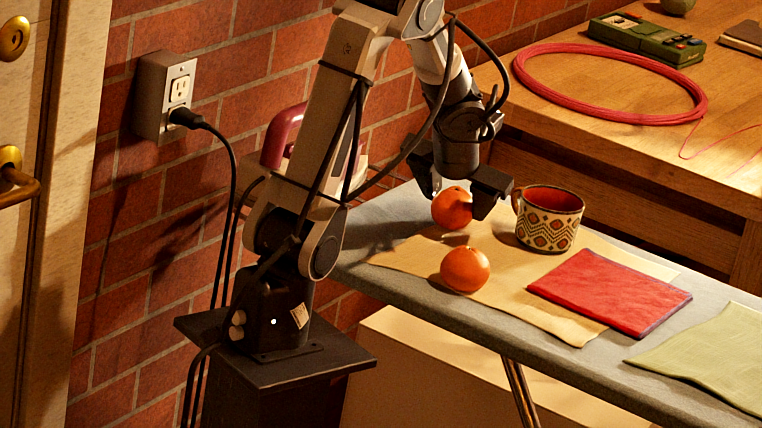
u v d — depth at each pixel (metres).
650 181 2.972
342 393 3.057
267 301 1.945
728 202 2.738
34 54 2.018
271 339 1.974
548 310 2.195
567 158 3.042
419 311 2.172
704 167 2.780
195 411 2.343
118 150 2.227
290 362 1.977
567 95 2.964
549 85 2.993
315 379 1.968
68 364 2.283
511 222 2.413
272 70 2.469
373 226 2.326
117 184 2.253
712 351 2.170
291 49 2.491
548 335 2.137
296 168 1.941
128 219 2.304
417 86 2.865
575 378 2.082
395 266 2.228
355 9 1.926
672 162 2.774
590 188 2.939
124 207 2.286
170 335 2.502
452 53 1.990
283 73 2.497
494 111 2.139
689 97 3.066
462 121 2.155
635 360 2.109
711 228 2.844
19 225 2.114
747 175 2.782
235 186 2.201
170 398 2.567
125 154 2.244
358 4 1.930
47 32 2.023
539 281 2.244
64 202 2.145
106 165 2.217
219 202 2.481
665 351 2.145
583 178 2.941
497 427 2.663
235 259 2.578
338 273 2.220
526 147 2.999
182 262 2.457
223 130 2.420
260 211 1.956
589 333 2.158
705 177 2.747
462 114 2.144
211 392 2.048
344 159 1.944
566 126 2.849
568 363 2.087
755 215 2.721
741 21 3.444
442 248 2.301
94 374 2.372
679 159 2.791
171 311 2.480
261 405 1.981
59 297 2.210
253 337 1.963
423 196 2.440
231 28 2.342
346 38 1.904
